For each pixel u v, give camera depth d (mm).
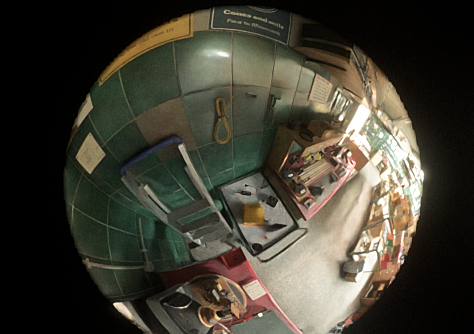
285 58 225
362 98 300
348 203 1609
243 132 548
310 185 813
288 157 973
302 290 856
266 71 284
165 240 787
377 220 920
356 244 1020
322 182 833
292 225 702
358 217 1412
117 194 345
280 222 716
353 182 1932
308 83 375
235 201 793
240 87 326
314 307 590
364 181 1995
